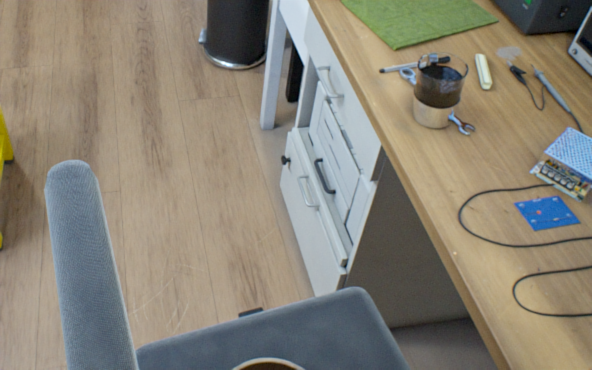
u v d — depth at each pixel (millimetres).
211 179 1881
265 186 1864
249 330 1008
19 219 1752
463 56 1148
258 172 1907
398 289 1392
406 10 1249
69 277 522
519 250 819
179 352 977
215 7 2166
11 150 1895
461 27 1212
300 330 1010
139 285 1599
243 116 2101
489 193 894
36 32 2455
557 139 931
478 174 922
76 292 510
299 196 1584
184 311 1545
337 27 1213
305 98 1550
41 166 1908
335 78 1240
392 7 1256
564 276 790
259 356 975
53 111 2102
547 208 873
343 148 1332
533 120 1016
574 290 775
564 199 888
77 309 499
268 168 1920
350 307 1043
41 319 1521
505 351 712
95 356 467
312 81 1514
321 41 1307
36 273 1620
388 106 1036
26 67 2283
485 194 892
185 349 981
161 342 994
